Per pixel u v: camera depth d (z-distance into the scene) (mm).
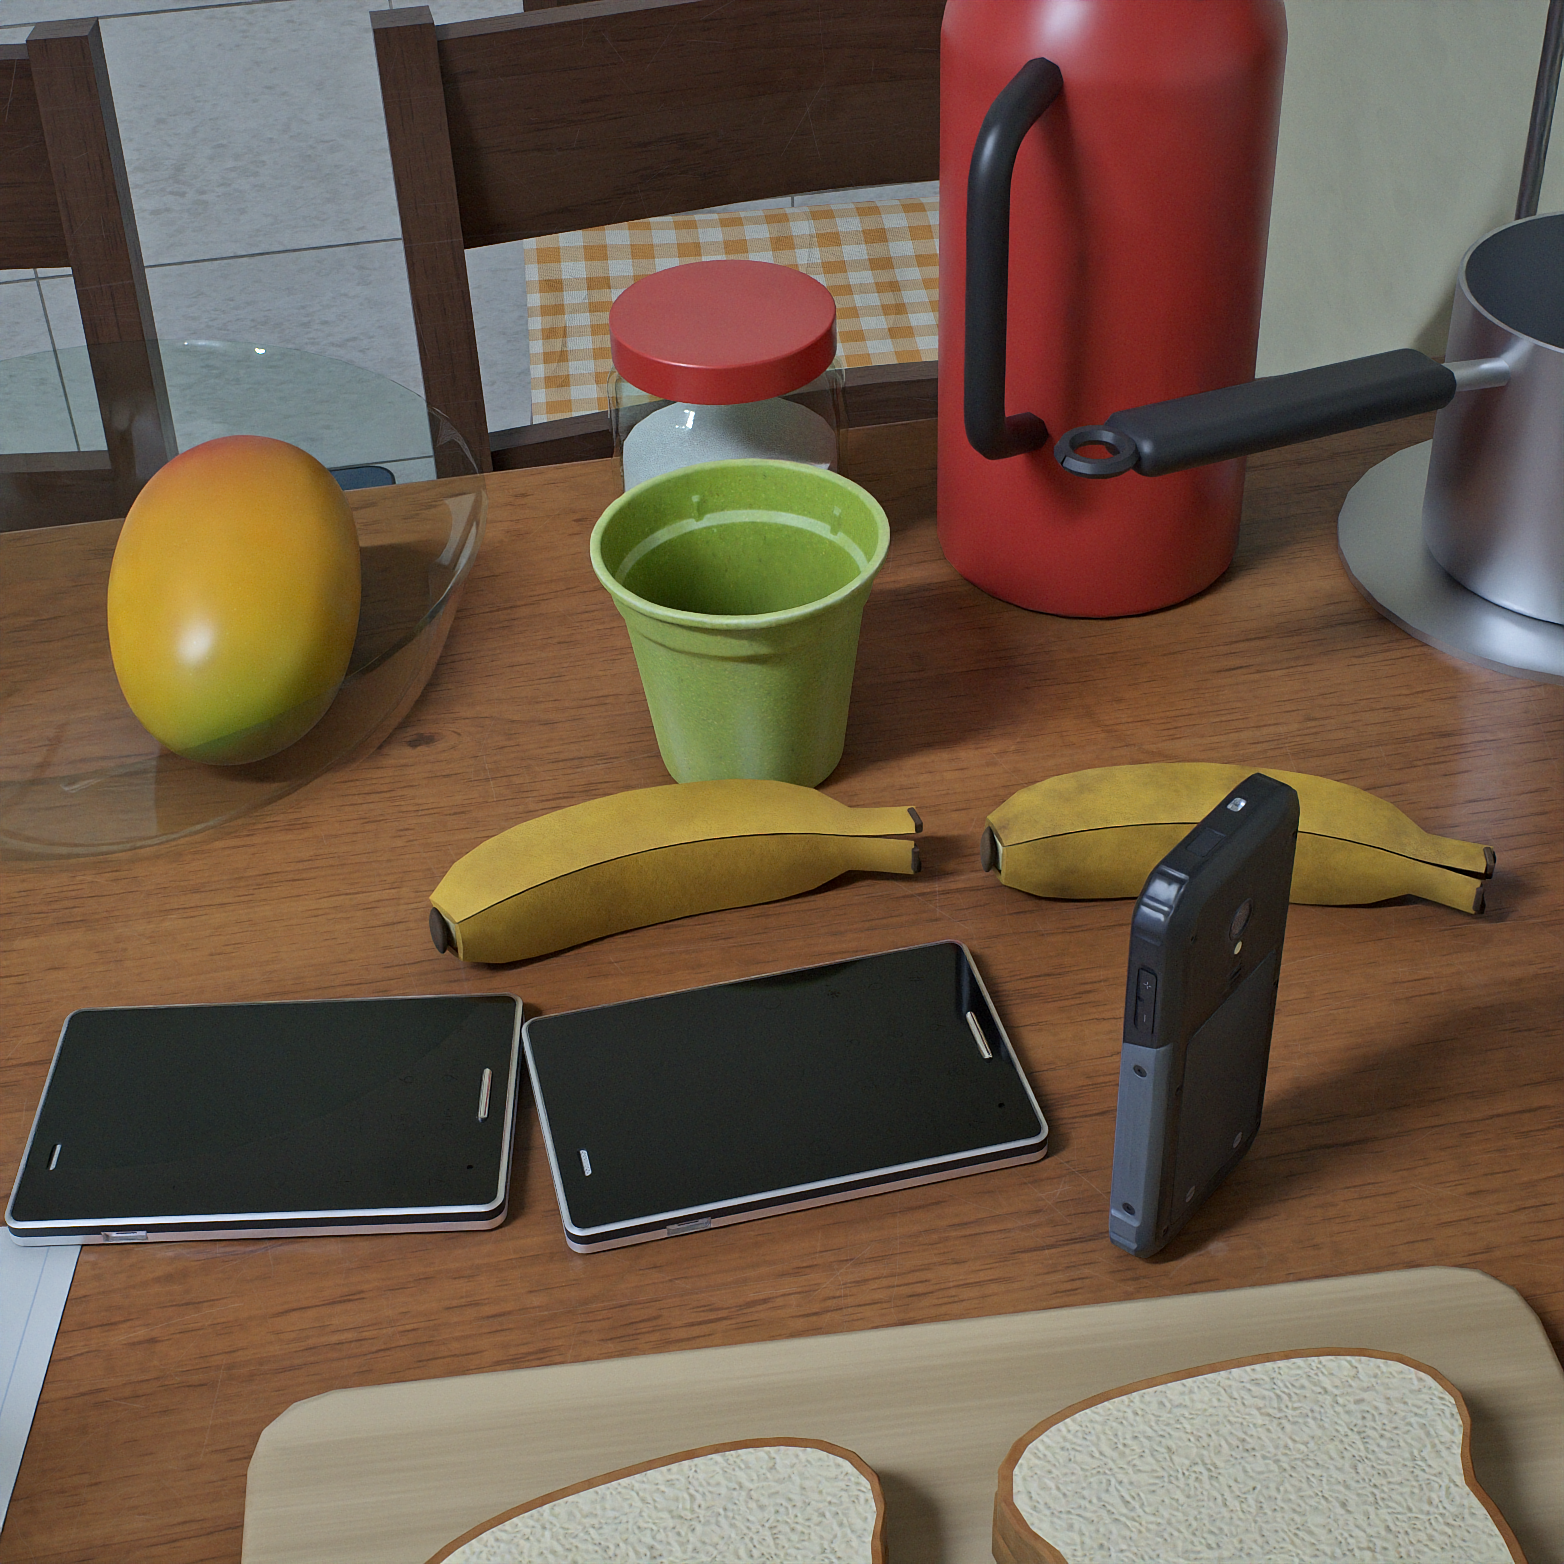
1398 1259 641
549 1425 591
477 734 832
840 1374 600
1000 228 744
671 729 786
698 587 817
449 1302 640
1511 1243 644
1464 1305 611
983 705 836
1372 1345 602
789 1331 629
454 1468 582
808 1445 553
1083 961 734
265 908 765
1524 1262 639
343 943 751
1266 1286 618
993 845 744
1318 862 737
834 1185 657
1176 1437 552
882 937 745
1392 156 1406
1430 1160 668
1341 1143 673
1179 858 568
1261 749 812
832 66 1020
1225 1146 645
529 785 810
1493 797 789
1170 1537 531
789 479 800
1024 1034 711
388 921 759
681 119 1016
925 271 1748
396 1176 663
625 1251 651
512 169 1006
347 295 1965
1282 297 1615
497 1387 601
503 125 993
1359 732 818
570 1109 681
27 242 1012
